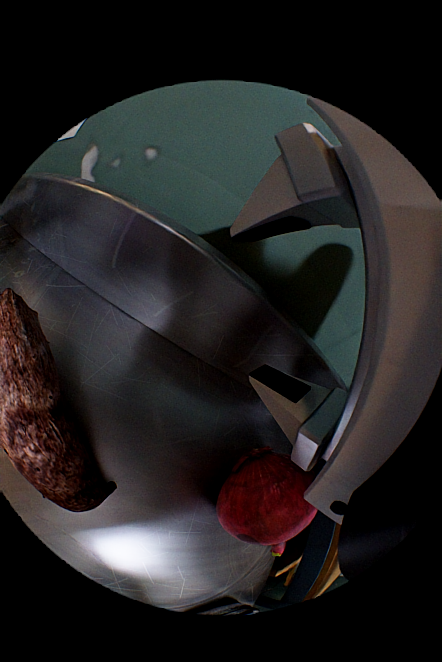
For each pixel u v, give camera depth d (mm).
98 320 99
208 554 55
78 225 58
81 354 82
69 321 82
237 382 161
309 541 87
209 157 53
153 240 71
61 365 69
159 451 89
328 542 67
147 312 112
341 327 129
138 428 88
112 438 74
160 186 69
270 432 158
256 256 102
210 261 78
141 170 57
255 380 80
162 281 91
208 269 81
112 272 88
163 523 60
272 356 124
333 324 129
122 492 60
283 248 94
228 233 93
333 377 132
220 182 67
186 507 76
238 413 144
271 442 153
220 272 82
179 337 126
